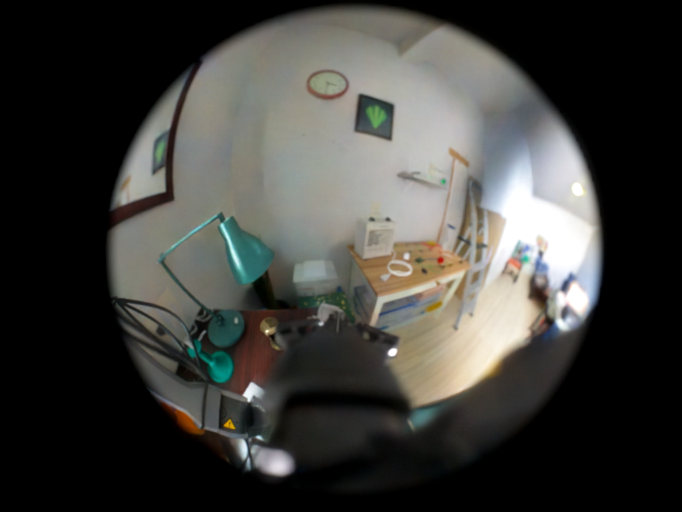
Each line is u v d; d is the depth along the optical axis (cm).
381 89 50.8
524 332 61.7
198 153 20.8
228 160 46.4
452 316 120.6
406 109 63.3
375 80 45.1
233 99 21.3
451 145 87.6
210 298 37.8
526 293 129.3
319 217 89.4
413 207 109.0
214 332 22.0
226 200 54.9
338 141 68.3
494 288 160.6
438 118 70.4
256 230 77.9
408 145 80.5
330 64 30.3
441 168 97.0
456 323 103.8
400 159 85.1
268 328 24.4
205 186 33.2
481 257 116.1
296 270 87.1
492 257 128.7
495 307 120.2
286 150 61.4
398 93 54.0
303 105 48.0
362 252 80.7
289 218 82.8
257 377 18.1
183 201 21.1
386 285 63.5
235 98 22.2
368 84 47.0
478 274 119.9
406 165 88.7
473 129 80.5
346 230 100.3
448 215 128.3
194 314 24.2
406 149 82.0
